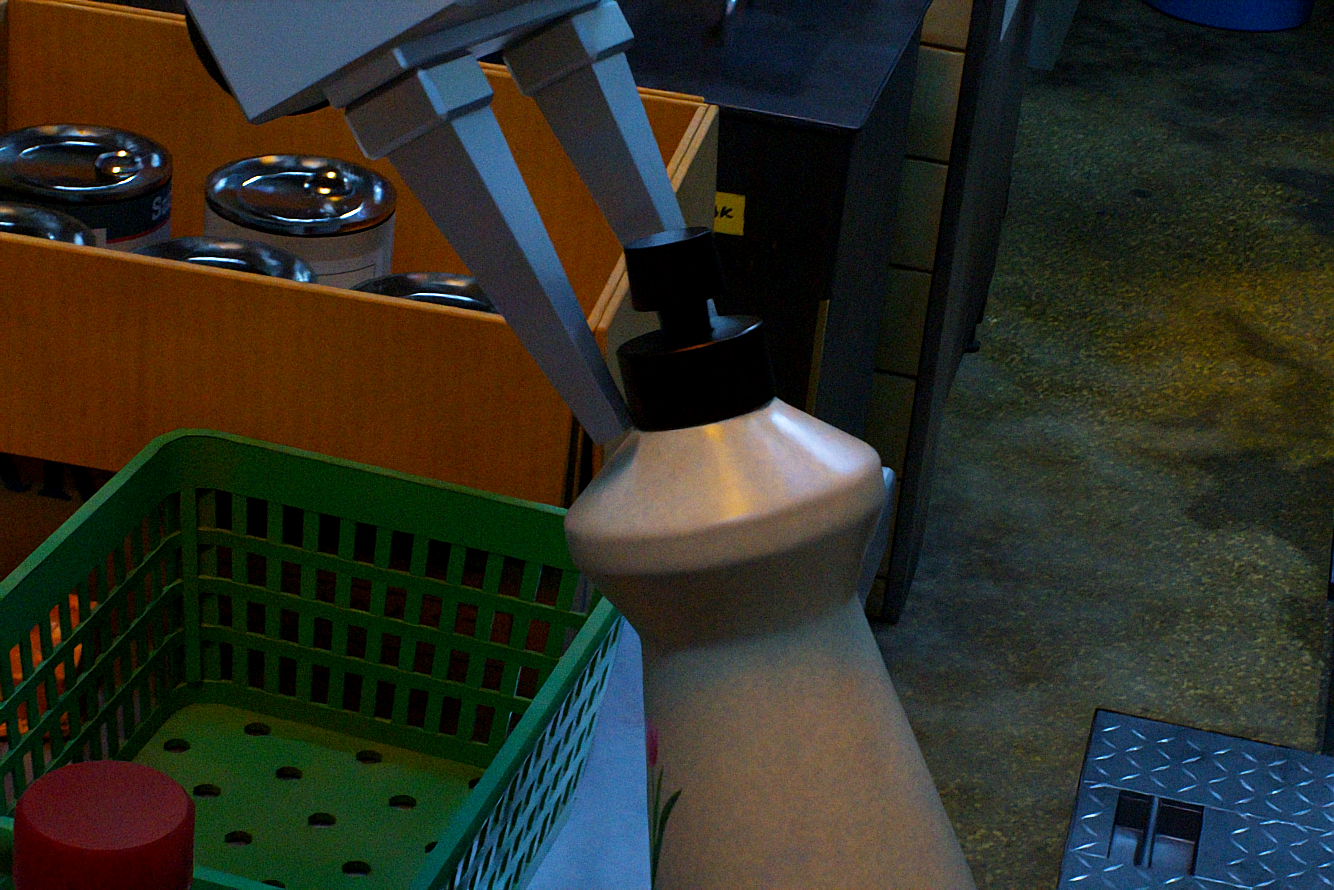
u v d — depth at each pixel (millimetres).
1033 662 2765
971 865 2462
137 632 1041
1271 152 4032
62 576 982
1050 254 3638
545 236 629
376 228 1207
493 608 1046
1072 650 2791
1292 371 3402
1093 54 4320
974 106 2585
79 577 994
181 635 1072
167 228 1236
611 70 685
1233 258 3685
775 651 632
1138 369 3365
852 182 2206
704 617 628
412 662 1060
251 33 609
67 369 1076
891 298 2680
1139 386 3325
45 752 1053
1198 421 3260
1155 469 3145
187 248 1166
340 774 1052
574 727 1000
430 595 1095
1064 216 3753
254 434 1072
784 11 2358
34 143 1246
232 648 1077
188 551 1064
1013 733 2651
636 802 1062
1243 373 3384
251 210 1205
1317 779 2633
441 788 1050
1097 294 3543
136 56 1288
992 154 3020
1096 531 3008
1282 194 3896
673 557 619
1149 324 3480
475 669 1054
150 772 604
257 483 1056
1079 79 4218
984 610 2842
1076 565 2940
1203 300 3559
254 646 1075
